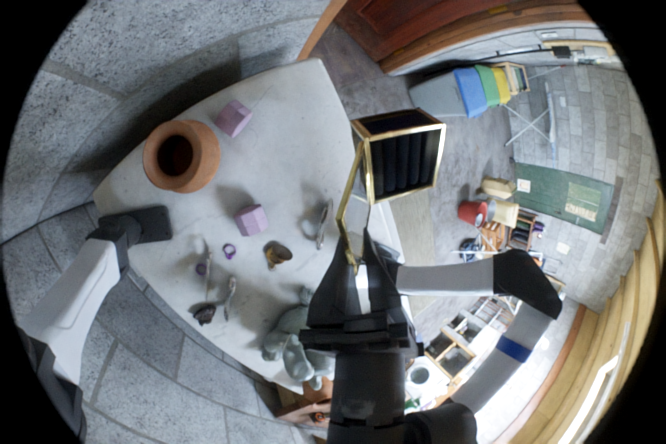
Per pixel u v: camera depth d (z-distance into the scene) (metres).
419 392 2.062
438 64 1.049
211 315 0.380
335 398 0.103
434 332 2.837
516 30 0.302
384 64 1.111
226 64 0.289
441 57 0.825
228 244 0.370
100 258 0.128
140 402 0.183
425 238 1.866
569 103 0.966
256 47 0.281
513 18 0.254
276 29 0.244
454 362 2.600
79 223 0.251
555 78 0.952
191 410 0.309
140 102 0.205
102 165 0.253
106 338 0.211
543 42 0.286
